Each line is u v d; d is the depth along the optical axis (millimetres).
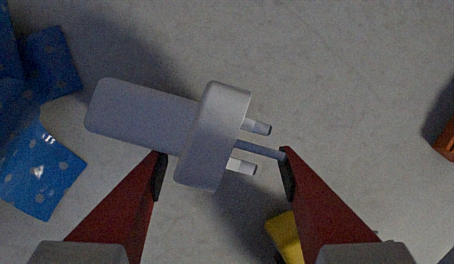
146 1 200
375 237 93
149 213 125
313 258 97
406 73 213
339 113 210
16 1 194
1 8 168
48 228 200
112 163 202
